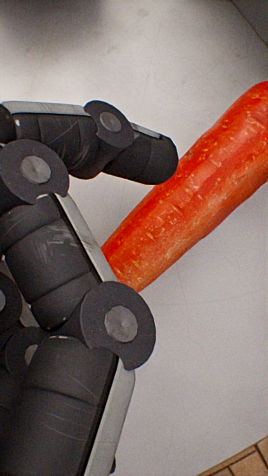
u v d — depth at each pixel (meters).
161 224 0.154
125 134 0.096
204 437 0.187
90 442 0.054
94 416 0.056
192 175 0.154
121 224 0.164
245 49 0.197
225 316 0.190
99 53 0.191
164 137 0.111
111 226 0.188
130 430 0.185
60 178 0.075
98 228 0.188
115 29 0.192
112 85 0.191
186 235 0.157
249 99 0.159
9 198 0.067
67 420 0.054
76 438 0.052
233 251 0.192
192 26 0.195
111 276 0.074
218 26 0.196
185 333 0.189
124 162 0.100
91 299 0.067
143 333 0.072
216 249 0.191
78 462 0.051
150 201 0.159
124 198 0.189
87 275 0.069
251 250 0.192
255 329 0.191
